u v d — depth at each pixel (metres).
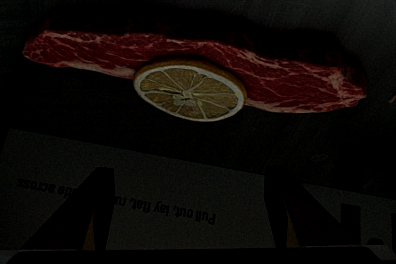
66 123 0.332
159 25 0.246
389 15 0.232
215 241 0.336
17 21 0.263
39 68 0.291
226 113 0.281
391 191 0.352
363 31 0.241
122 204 0.338
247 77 0.260
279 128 0.309
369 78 0.266
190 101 0.276
